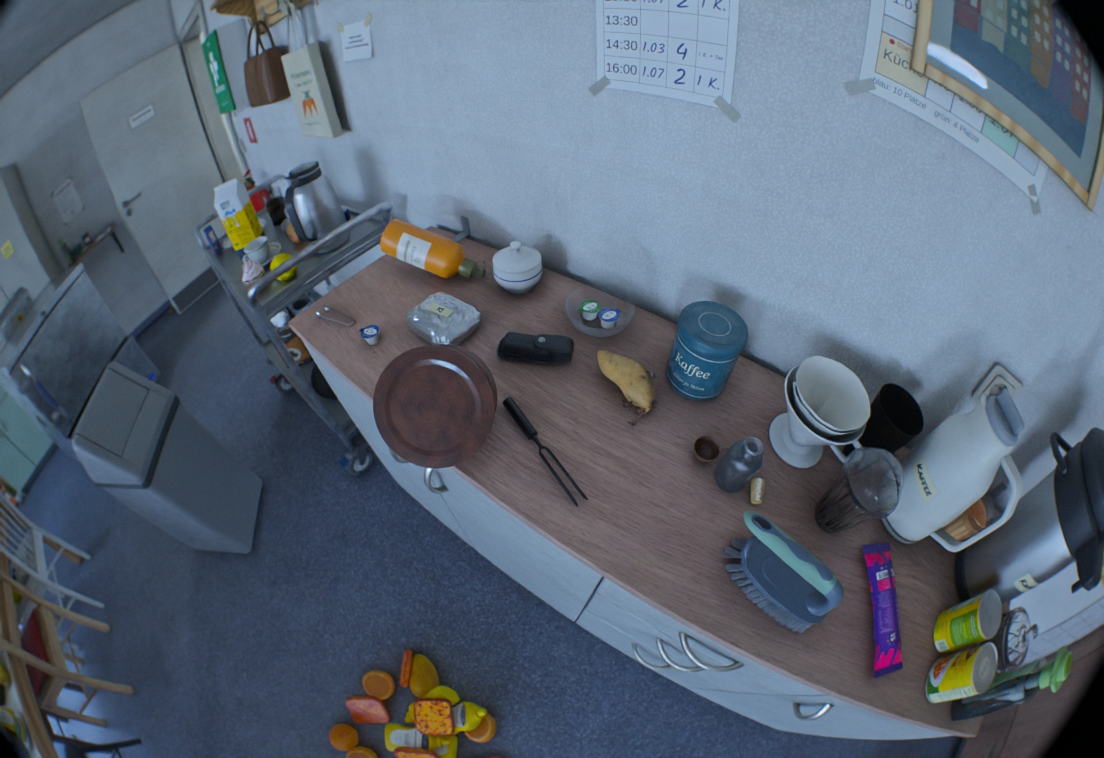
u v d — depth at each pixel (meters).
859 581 0.374
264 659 0.967
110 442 0.714
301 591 1.165
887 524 0.408
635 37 0.423
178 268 2.222
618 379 0.594
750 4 0.298
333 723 0.848
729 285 0.610
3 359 0.670
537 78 0.564
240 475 1.297
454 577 1.227
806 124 0.366
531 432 0.559
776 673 0.361
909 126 0.265
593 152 0.608
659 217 0.616
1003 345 0.290
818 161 0.387
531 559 0.706
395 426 0.462
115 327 1.442
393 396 0.459
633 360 0.598
